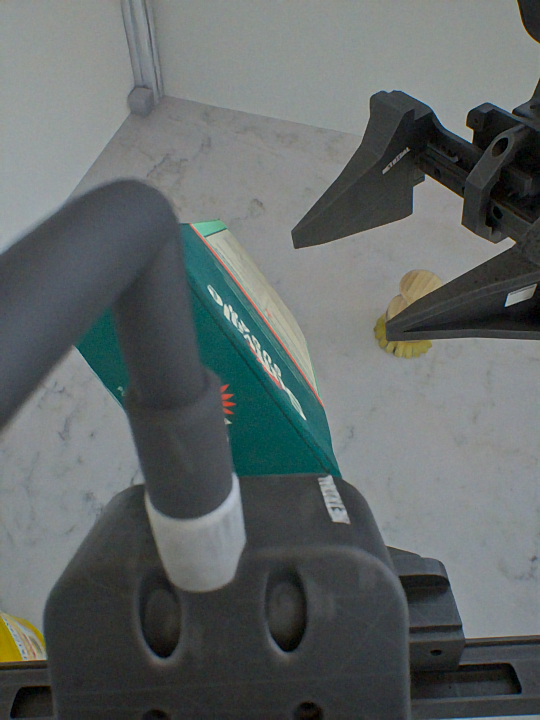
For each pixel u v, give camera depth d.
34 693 0.159
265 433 0.159
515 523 0.529
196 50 0.802
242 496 0.088
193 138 0.823
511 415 0.590
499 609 0.489
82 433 0.570
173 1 0.756
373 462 0.559
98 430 0.572
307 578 0.071
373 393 0.601
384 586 0.071
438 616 0.145
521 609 0.489
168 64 0.834
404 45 0.712
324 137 0.831
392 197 0.293
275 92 0.818
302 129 0.840
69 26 0.659
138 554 0.072
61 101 0.682
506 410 0.593
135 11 0.751
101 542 0.076
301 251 0.709
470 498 0.542
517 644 0.159
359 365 0.620
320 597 0.072
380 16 0.693
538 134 0.238
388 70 0.743
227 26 0.761
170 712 0.075
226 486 0.064
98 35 0.720
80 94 0.716
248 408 0.158
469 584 0.500
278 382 0.168
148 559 0.071
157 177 0.777
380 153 0.271
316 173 0.788
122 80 0.806
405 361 0.624
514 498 0.542
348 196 0.271
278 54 0.771
